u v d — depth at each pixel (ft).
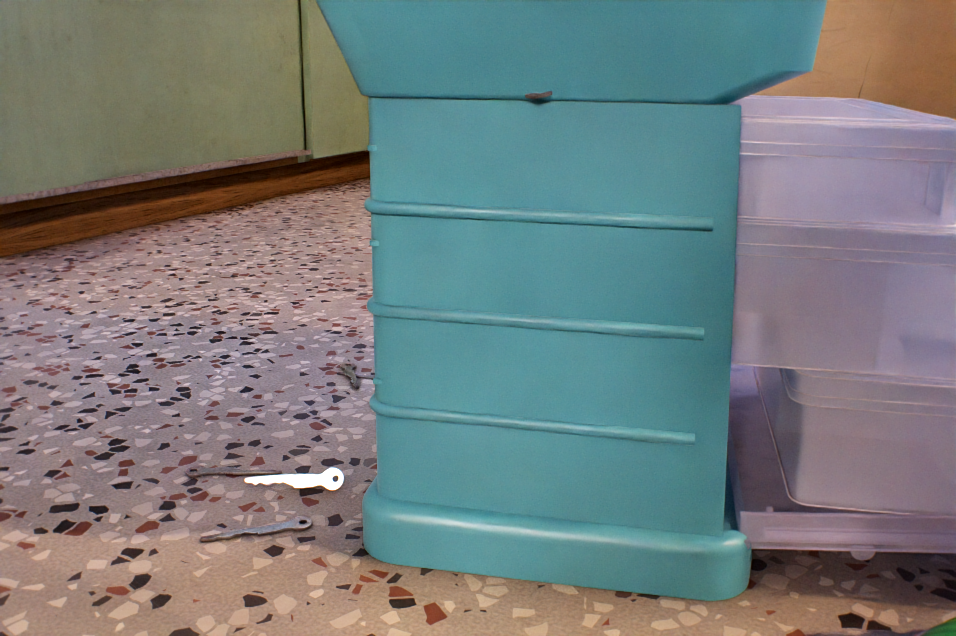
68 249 3.850
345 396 2.248
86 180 3.869
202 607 1.387
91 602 1.393
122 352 2.548
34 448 1.926
